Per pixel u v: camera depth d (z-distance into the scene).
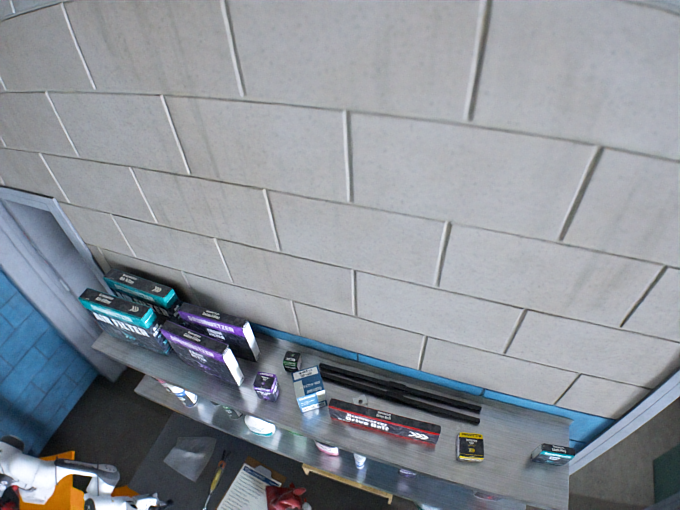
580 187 0.584
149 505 1.414
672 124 0.464
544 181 0.595
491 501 1.253
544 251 0.689
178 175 0.888
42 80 0.813
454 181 0.653
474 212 0.683
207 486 1.668
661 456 2.253
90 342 2.692
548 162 0.571
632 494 2.206
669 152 0.490
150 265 1.264
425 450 1.056
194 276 1.207
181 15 0.598
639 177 0.532
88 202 1.123
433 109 0.577
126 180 0.973
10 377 2.265
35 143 1.005
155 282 1.344
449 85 0.543
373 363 1.207
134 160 0.904
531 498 0.941
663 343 0.737
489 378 1.046
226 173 0.829
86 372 2.930
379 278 0.903
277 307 1.165
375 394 1.187
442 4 0.471
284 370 1.259
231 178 0.835
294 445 1.434
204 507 1.601
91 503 1.219
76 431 2.683
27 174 1.146
